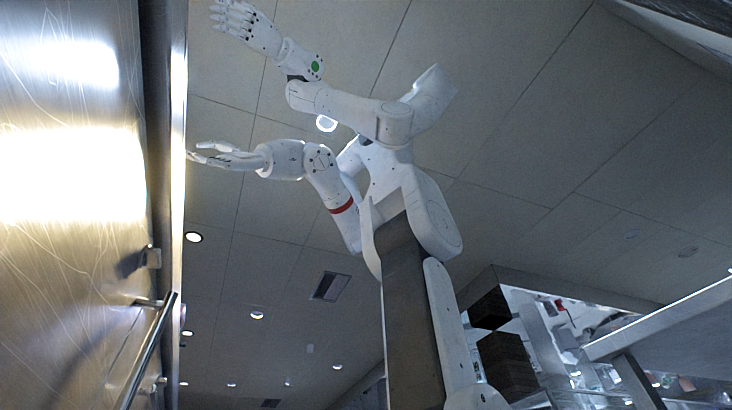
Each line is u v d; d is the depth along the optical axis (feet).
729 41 2.735
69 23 0.607
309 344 13.675
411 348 1.779
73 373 1.016
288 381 16.235
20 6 0.498
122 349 1.432
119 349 1.392
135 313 1.479
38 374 0.821
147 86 1.028
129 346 1.523
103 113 0.797
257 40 2.438
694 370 2.935
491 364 10.888
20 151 0.573
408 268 2.139
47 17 0.554
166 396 3.191
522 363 10.612
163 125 1.127
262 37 2.462
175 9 0.917
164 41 0.939
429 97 2.638
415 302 1.936
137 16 0.832
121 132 0.910
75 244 0.830
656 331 2.299
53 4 0.559
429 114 2.573
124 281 1.237
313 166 2.610
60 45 0.600
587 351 2.704
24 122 0.565
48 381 0.879
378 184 2.920
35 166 0.619
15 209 0.598
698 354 2.639
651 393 2.354
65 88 0.643
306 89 2.752
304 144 2.633
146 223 1.306
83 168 0.776
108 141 0.855
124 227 1.104
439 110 2.678
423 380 1.622
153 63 0.980
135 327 1.537
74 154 0.727
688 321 2.172
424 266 2.078
